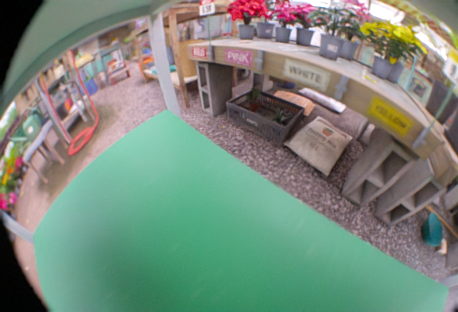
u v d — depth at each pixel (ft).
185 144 1.589
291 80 1.423
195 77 3.259
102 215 0.871
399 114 0.814
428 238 0.967
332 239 0.944
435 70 4.969
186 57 2.809
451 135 0.592
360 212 1.802
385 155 1.197
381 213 1.576
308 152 2.341
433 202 1.595
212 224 1.026
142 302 0.473
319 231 1.001
